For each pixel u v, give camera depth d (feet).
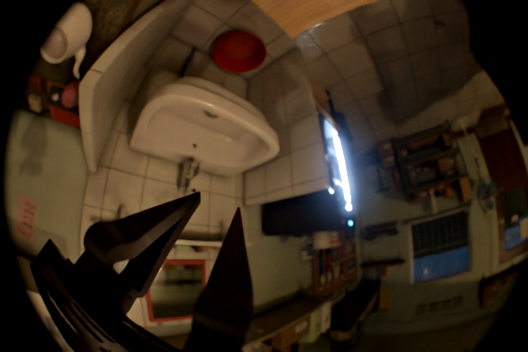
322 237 2.622
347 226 2.916
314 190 2.288
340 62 3.467
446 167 4.990
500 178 3.318
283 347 2.029
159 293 1.624
